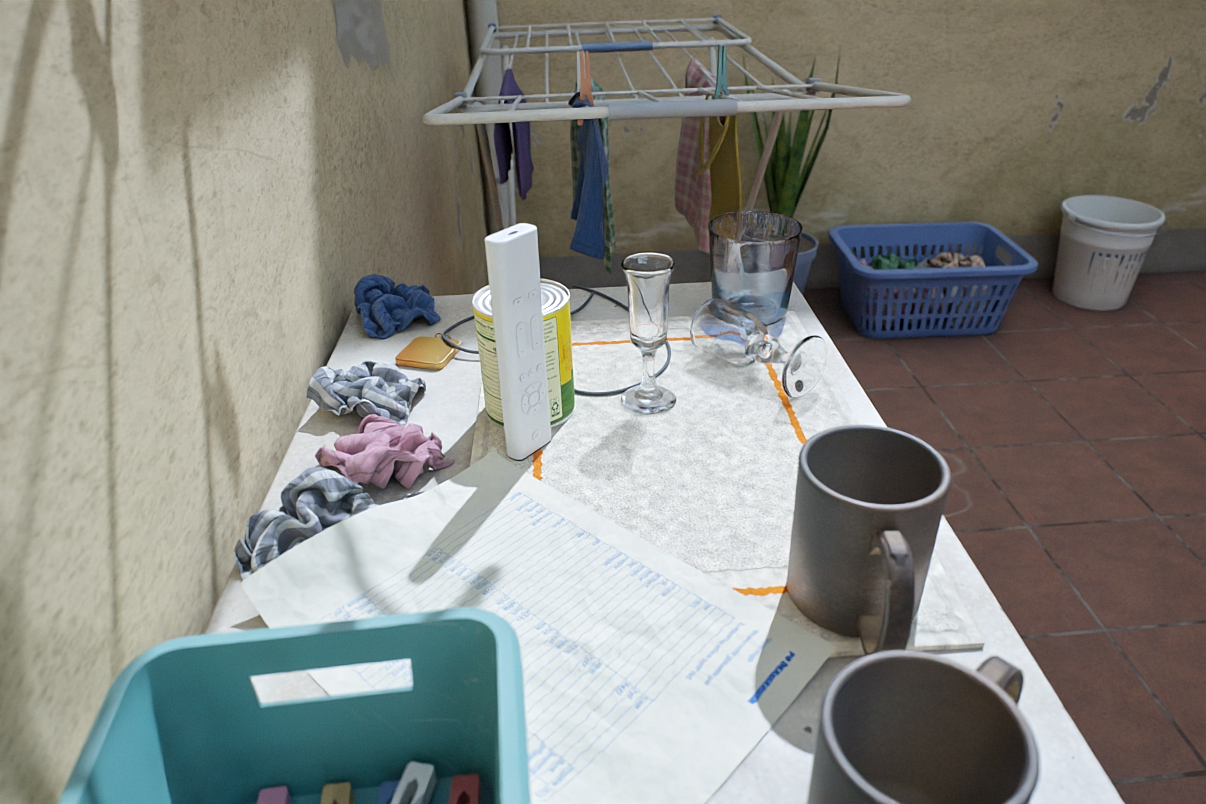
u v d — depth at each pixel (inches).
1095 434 81.43
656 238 108.26
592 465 24.99
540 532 22.36
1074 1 96.15
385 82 46.98
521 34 78.48
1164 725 52.82
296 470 25.51
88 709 15.73
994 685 13.21
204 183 22.37
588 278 110.54
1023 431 82.27
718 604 19.93
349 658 14.76
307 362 30.48
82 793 11.88
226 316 23.41
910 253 107.38
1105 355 95.13
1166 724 52.88
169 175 20.35
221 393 22.80
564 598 20.25
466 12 93.09
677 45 65.49
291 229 29.44
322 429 27.47
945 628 19.09
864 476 20.03
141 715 13.77
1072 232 103.02
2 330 13.93
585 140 41.76
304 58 31.91
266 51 27.69
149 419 18.78
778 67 58.66
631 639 19.04
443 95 70.80
